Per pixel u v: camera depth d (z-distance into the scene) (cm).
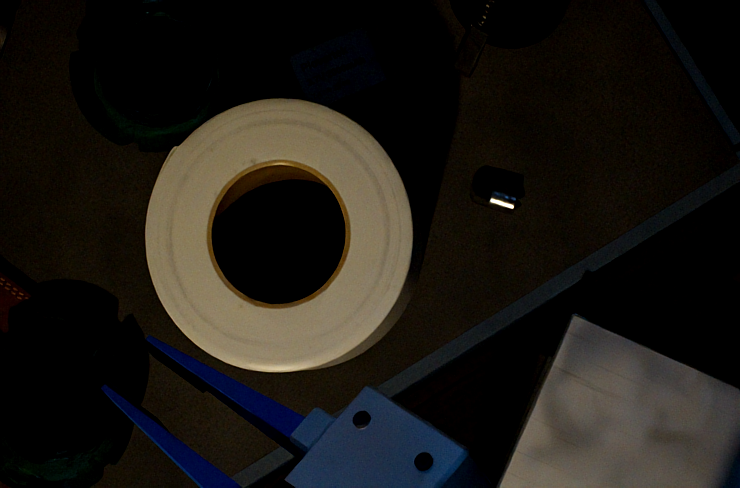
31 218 108.6
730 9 115.0
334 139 96.6
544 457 103.9
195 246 96.9
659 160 105.6
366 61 106.5
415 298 106.4
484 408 200.6
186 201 97.1
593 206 105.8
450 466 53.8
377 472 54.8
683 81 105.7
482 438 200.4
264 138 96.9
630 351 103.8
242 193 101.2
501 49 106.7
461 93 106.8
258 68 107.9
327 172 96.5
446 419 200.8
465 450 54.0
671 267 199.6
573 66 106.3
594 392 103.9
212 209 96.9
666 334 199.3
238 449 106.8
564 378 104.1
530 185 106.2
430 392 201.1
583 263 107.8
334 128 96.6
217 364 107.2
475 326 108.1
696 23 180.9
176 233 97.0
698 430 103.3
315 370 106.7
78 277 108.1
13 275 108.5
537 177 106.2
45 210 108.5
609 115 106.0
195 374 62.7
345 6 107.6
